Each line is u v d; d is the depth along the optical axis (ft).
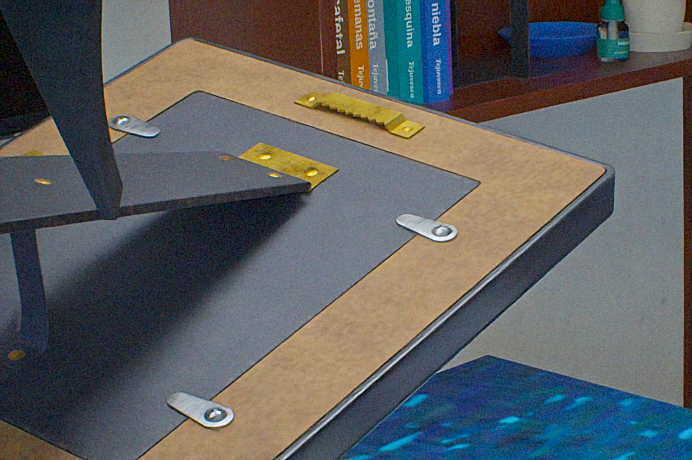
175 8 5.633
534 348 7.152
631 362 7.592
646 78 6.197
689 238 7.651
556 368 7.266
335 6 5.378
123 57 5.579
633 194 7.402
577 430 3.783
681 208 7.638
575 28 6.679
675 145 7.534
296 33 5.243
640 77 6.174
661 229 7.569
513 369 4.167
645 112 7.361
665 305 7.682
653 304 7.623
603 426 3.799
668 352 7.756
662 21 6.497
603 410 3.889
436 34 5.662
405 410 3.937
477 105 5.657
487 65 6.312
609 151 7.249
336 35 5.402
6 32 5.050
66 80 1.272
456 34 6.228
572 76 6.074
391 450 3.716
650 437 3.728
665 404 3.909
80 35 1.216
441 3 5.653
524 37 6.004
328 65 5.209
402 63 5.605
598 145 7.197
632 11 6.521
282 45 5.300
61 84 1.277
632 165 7.364
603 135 7.207
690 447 3.665
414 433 3.803
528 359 7.140
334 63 5.223
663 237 7.588
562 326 7.244
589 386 4.038
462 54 6.550
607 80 6.059
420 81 5.671
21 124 5.144
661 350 7.719
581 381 4.071
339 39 5.413
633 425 3.797
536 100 5.837
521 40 6.017
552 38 6.352
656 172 7.479
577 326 7.308
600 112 7.169
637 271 7.510
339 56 5.425
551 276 7.144
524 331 7.093
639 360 7.627
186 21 5.608
